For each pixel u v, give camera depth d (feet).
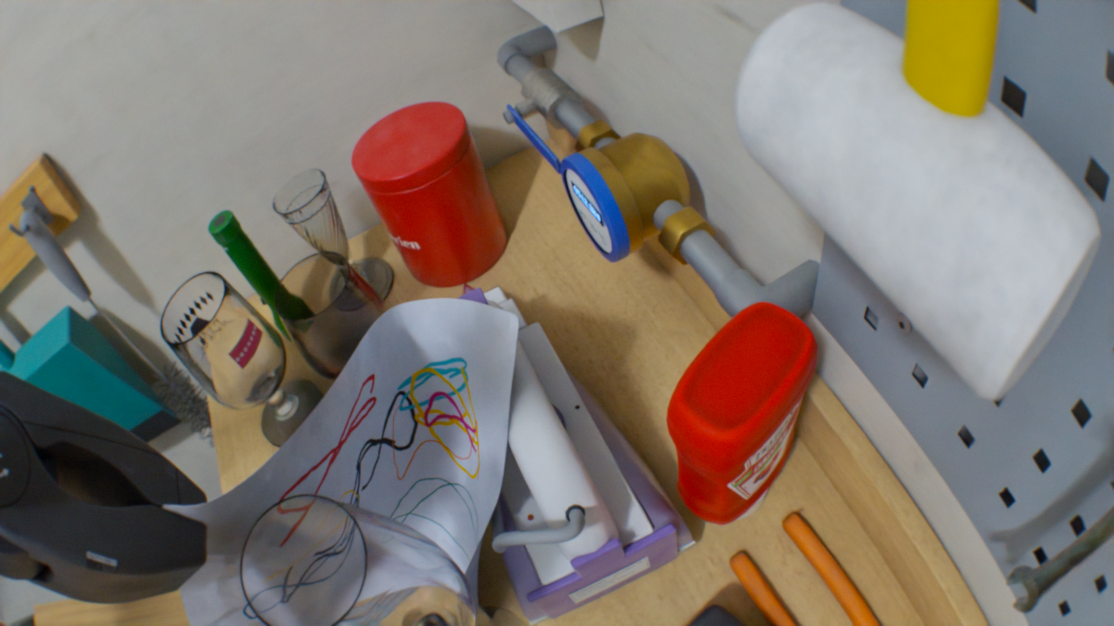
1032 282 0.280
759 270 1.333
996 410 0.631
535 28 1.897
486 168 2.199
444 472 1.308
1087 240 0.260
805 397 1.249
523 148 2.217
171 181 1.690
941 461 0.807
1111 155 0.297
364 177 1.599
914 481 1.020
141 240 1.761
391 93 1.855
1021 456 0.593
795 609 1.149
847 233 0.430
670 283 1.729
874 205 0.387
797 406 1.046
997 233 0.301
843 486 1.229
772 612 1.122
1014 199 0.294
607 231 1.282
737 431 0.872
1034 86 0.373
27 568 0.517
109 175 1.554
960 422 0.726
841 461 1.194
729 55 1.003
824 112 0.411
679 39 1.134
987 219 0.307
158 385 2.179
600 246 1.421
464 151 1.629
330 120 1.825
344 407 1.018
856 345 0.954
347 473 1.090
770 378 0.908
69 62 1.237
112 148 1.504
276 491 0.821
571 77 1.849
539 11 1.385
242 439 1.753
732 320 0.977
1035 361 0.525
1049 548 0.541
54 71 1.221
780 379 0.901
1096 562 0.413
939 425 0.786
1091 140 0.321
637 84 1.439
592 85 1.722
